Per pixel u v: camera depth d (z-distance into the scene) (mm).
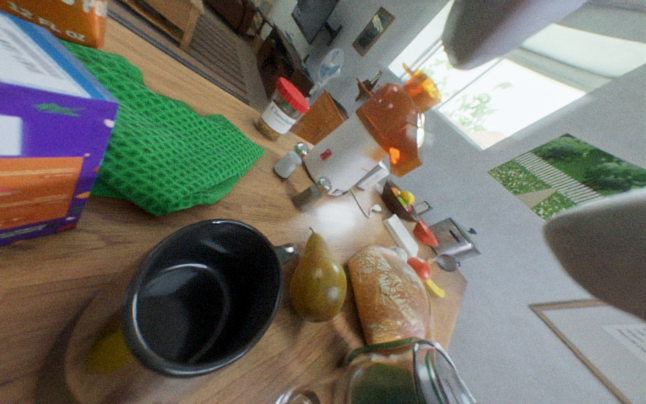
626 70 1247
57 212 130
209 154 245
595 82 1344
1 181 99
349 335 279
